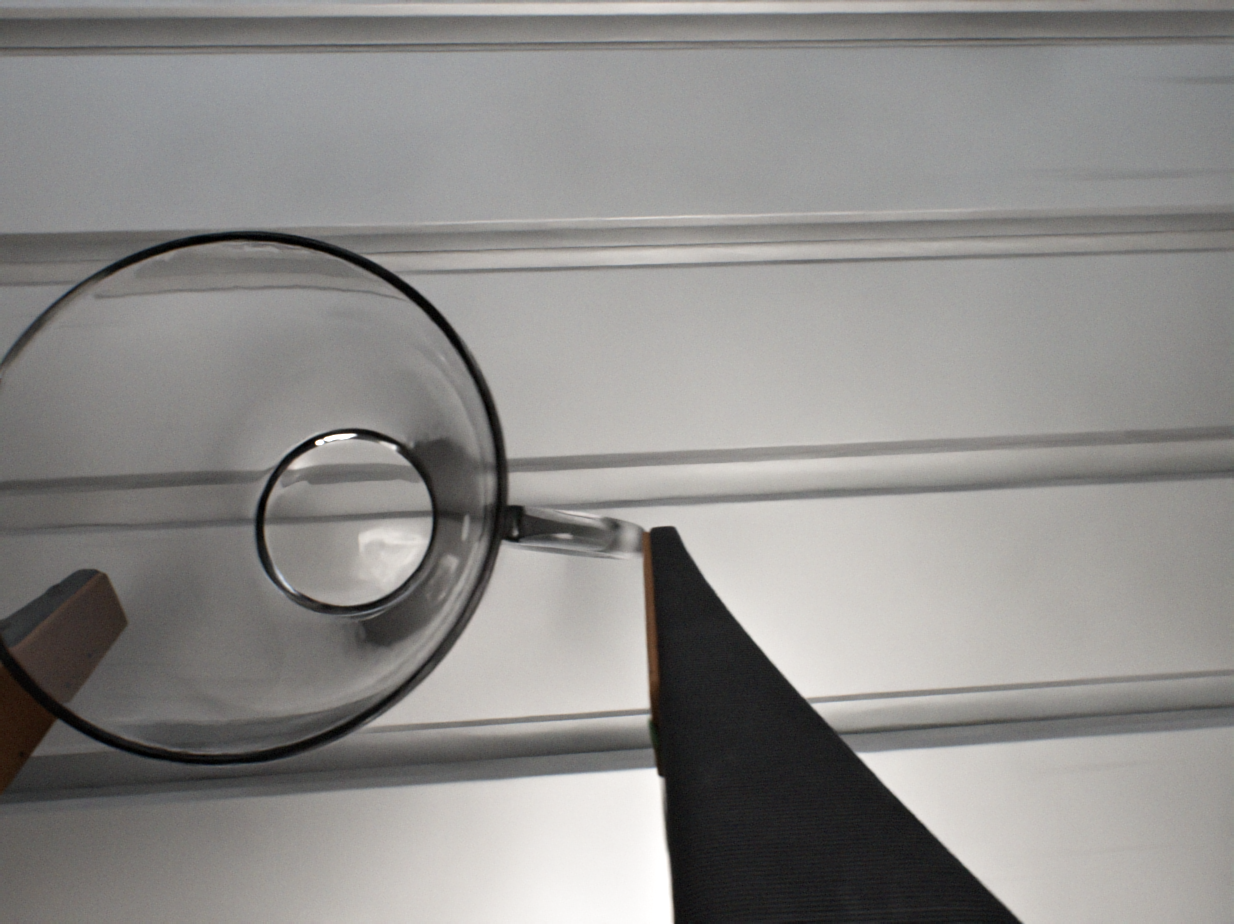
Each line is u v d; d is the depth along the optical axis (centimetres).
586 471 17.4
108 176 16.5
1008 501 16.6
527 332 16.5
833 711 16.9
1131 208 17.8
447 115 17.1
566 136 17.2
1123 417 17.0
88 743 14.8
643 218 17.0
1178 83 18.3
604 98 17.4
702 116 17.5
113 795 15.0
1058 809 15.8
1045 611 16.3
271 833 14.8
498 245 17.6
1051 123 18.0
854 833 6.3
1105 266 17.5
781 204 17.3
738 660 8.4
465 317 16.5
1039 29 19.2
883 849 6.2
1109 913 15.5
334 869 14.8
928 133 17.7
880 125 17.7
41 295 16.0
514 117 17.2
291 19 17.5
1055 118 18.0
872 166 17.5
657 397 16.5
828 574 16.2
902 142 17.7
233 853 14.7
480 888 14.9
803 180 17.4
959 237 18.7
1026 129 17.9
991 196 17.6
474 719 15.3
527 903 14.9
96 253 16.9
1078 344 17.2
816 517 16.3
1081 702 17.3
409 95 17.1
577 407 16.3
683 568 10.2
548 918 14.9
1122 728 16.2
